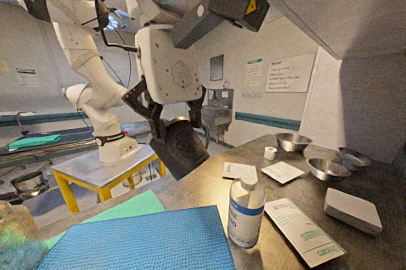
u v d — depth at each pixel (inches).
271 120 79.18
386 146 25.68
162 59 6.81
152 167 85.87
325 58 30.08
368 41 16.55
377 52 21.34
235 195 10.29
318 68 31.36
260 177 20.71
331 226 13.17
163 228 12.86
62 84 93.56
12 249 8.37
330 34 14.44
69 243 11.65
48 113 92.67
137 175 66.06
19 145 37.31
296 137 33.42
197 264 10.16
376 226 11.96
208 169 22.91
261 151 29.65
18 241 8.72
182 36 6.34
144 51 6.46
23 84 83.12
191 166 8.71
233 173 20.89
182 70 7.87
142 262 10.31
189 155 8.86
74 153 106.08
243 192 10.16
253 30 5.04
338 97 29.63
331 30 13.48
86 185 20.98
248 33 81.09
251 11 4.22
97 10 5.19
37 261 9.80
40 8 13.97
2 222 8.04
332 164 21.84
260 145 32.94
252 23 4.65
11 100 81.77
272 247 11.42
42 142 39.38
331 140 31.99
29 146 38.13
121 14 84.95
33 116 88.23
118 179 21.96
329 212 14.30
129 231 12.61
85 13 16.39
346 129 29.59
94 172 22.56
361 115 27.45
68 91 22.22
